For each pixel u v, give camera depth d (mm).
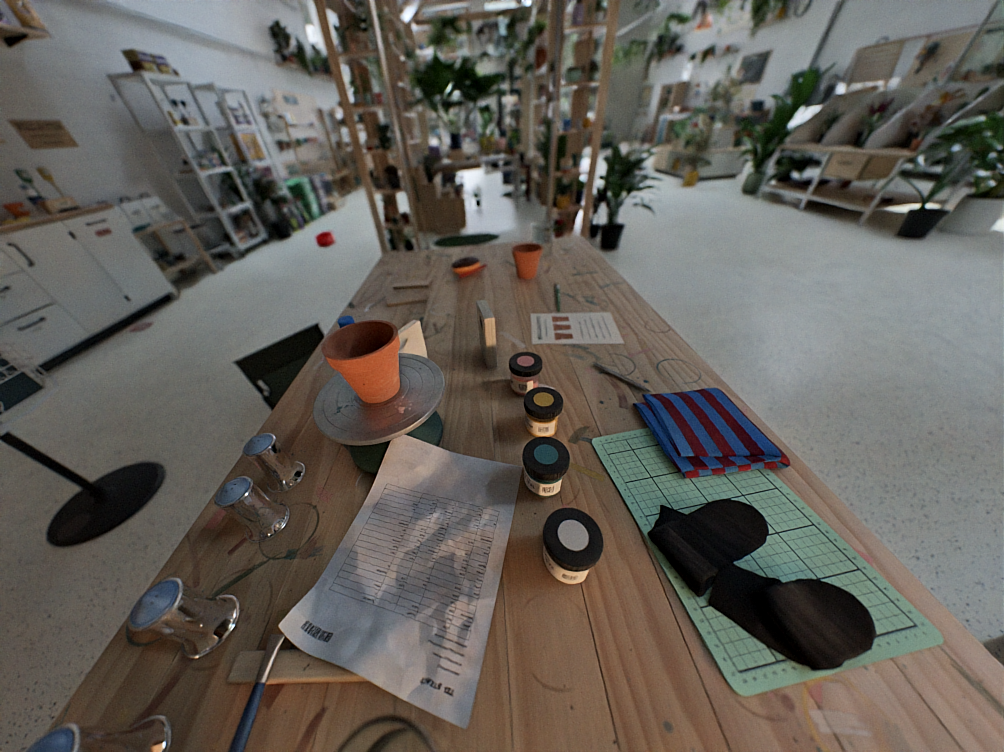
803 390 1555
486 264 1168
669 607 327
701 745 256
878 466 1215
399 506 440
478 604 342
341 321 515
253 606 360
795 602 311
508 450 500
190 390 1984
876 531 1040
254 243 4897
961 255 2562
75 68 2972
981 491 1112
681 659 296
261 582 379
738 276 2600
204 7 4488
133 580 1114
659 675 289
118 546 1217
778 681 278
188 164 3685
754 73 7638
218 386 1992
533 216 4768
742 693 274
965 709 259
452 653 312
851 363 1677
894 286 2266
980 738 247
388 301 961
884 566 340
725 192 4951
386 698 292
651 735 262
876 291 2232
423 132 6780
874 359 1686
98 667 328
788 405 1488
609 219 3232
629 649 304
